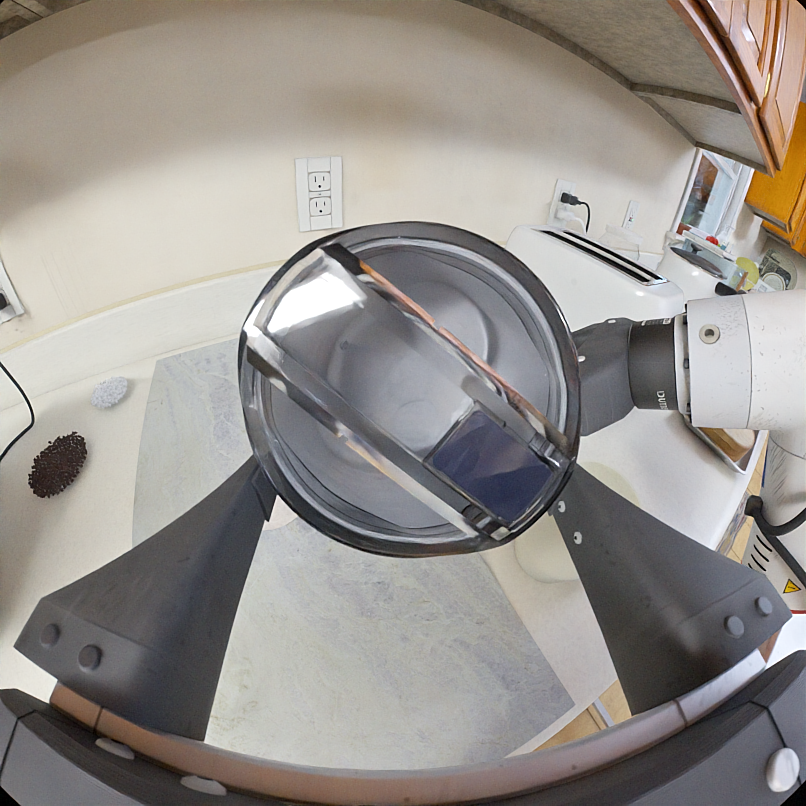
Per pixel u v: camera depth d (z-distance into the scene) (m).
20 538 0.187
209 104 0.260
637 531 0.053
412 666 0.187
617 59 0.328
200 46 0.199
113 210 0.284
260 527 0.075
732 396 0.108
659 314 0.271
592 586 0.058
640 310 0.277
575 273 0.328
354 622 0.210
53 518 0.218
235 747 0.124
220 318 0.455
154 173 0.285
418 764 0.130
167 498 0.267
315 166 0.379
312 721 0.150
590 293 0.318
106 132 0.213
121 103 0.200
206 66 0.222
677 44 0.186
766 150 0.317
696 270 0.372
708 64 0.188
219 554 0.053
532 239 0.368
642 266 0.343
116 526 0.235
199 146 0.292
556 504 0.080
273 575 0.231
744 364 0.099
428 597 0.229
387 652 0.194
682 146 0.596
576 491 0.071
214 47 0.209
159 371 0.406
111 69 0.161
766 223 1.327
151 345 0.420
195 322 0.438
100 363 0.386
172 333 0.428
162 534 0.051
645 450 0.353
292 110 0.313
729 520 0.267
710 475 0.320
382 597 0.227
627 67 0.344
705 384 0.119
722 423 0.122
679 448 0.357
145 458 0.297
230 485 0.068
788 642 0.141
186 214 0.344
